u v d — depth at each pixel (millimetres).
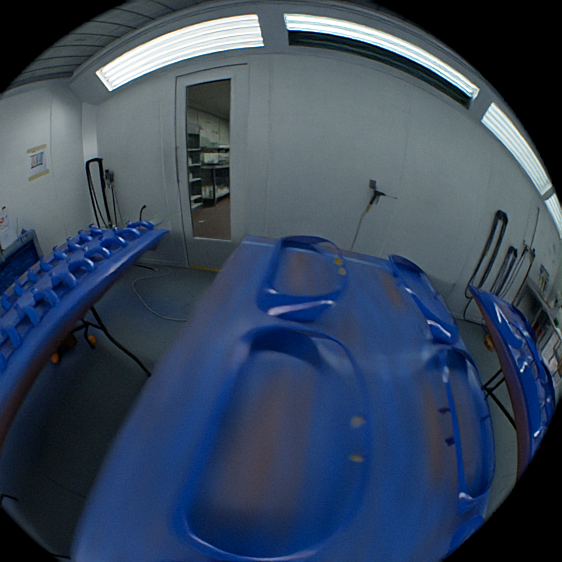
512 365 257
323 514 153
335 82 717
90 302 536
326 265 653
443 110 470
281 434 261
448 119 501
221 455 233
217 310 472
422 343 385
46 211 1126
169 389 313
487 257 1001
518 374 204
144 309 1565
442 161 783
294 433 261
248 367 357
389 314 469
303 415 285
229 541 124
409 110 645
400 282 511
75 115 862
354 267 655
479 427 169
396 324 440
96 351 1192
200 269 2051
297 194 1377
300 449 240
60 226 1359
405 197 1112
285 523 148
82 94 709
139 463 204
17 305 363
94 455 642
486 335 1255
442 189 926
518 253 697
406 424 243
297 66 692
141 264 2149
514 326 379
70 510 288
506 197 530
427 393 281
